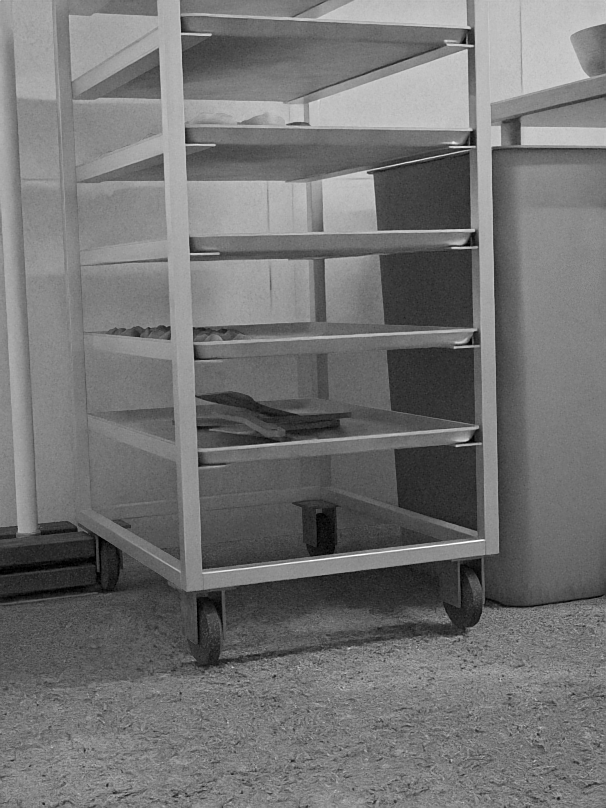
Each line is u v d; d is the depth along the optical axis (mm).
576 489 2273
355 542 2874
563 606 2264
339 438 1979
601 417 2277
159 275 2709
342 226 2857
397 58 2129
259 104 2763
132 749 1625
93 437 2683
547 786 1473
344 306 2873
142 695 1848
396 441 2024
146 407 2719
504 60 2970
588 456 2275
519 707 1744
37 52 2586
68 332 2472
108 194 2661
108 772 1559
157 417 2551
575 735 1632
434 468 2460
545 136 3030
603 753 1568
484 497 2083
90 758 1607
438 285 2377
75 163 2441
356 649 2043
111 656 2047
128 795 1486
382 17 2857
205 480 2777
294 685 1865
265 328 2624
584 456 2272
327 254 2304
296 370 2834
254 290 2788
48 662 2027
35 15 2579
